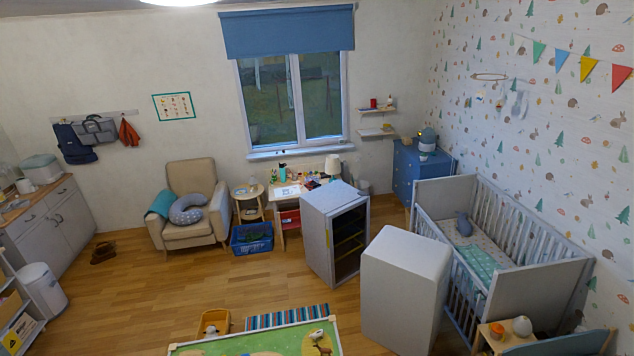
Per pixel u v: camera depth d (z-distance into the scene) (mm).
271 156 3761
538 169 2307
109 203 3854
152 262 3436
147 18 3058
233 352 1958
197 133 3640
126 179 3751
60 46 3047
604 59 1749
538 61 2187
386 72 3672
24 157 3454
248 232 3665
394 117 3945
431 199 3053
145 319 2769
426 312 1986
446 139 3557
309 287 2984
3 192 3181
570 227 2100
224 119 3617
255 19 3136
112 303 2954
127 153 3614
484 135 2876
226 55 3318
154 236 3227
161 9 3017
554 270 1944
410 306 2047
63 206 3402
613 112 1737
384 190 4421
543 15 2101
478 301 2130
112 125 3346
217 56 3308
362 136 3747
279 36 3235
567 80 1987
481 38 2749
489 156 2843
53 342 2618
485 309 2034
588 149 1907
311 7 3129
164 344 2540
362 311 2369
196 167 3612
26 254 2863
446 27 3271
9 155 3323
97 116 3349
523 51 2307
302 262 3294
